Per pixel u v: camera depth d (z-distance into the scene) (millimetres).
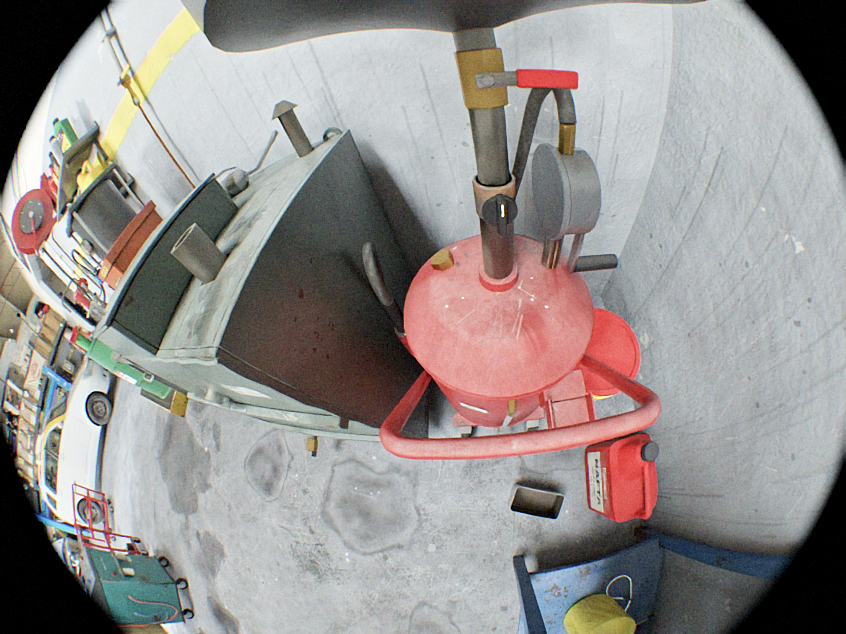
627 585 297
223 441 1163
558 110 197
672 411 545
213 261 251
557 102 191
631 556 367
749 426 199
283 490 948
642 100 352
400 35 327
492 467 863
